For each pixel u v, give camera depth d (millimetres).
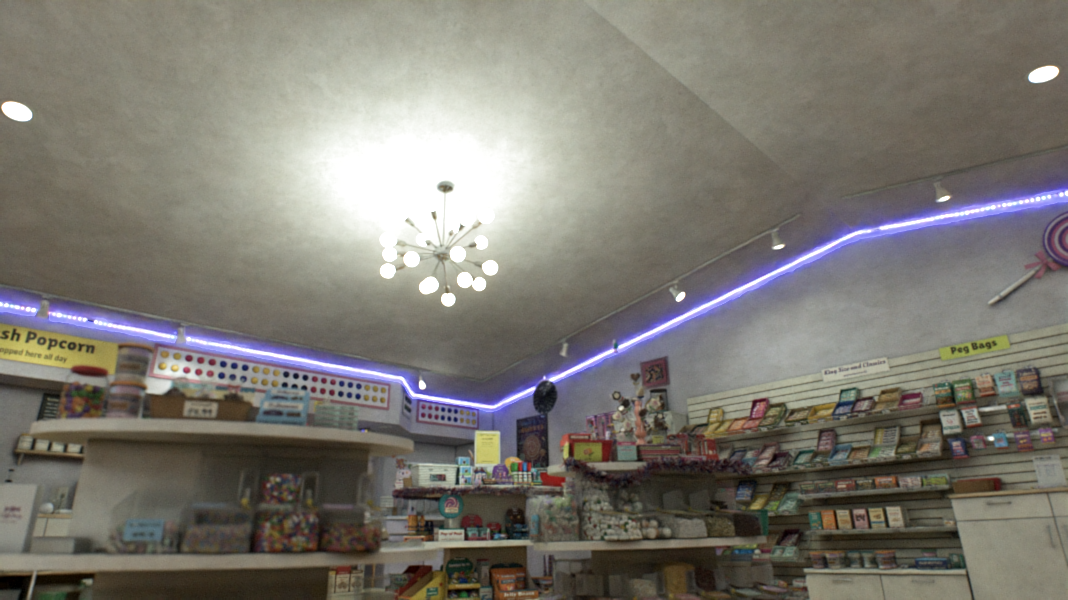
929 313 5280
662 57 3674
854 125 4170
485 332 6866
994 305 4938
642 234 5462
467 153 4231
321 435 2114
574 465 3329
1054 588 3944
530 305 6417
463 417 8792
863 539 5220
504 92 3783
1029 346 4685
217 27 3124
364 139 3982
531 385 8631
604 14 3364
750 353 6429
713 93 3976
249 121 3714
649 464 3325
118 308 5397
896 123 4096
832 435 5548
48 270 4771
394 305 6033
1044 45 3237
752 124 4283
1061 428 4422
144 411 6335
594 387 7892
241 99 3557
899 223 5634
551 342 7360
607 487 3373
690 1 3208
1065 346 4520
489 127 4036
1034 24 3100
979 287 5048
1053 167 4422
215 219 4498
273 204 4437
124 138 3692
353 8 3138
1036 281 4766
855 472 5388
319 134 3889
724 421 6262
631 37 3527
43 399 5446
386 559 2029
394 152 4127
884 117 4044
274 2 3047
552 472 3438
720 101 4055
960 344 5029
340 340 6571
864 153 4509
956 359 5030
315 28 3211
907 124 4094
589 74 3742
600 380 7847
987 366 4858
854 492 5081
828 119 4133
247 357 6437
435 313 6299
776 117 4171
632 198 4955
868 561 4907
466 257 5422
